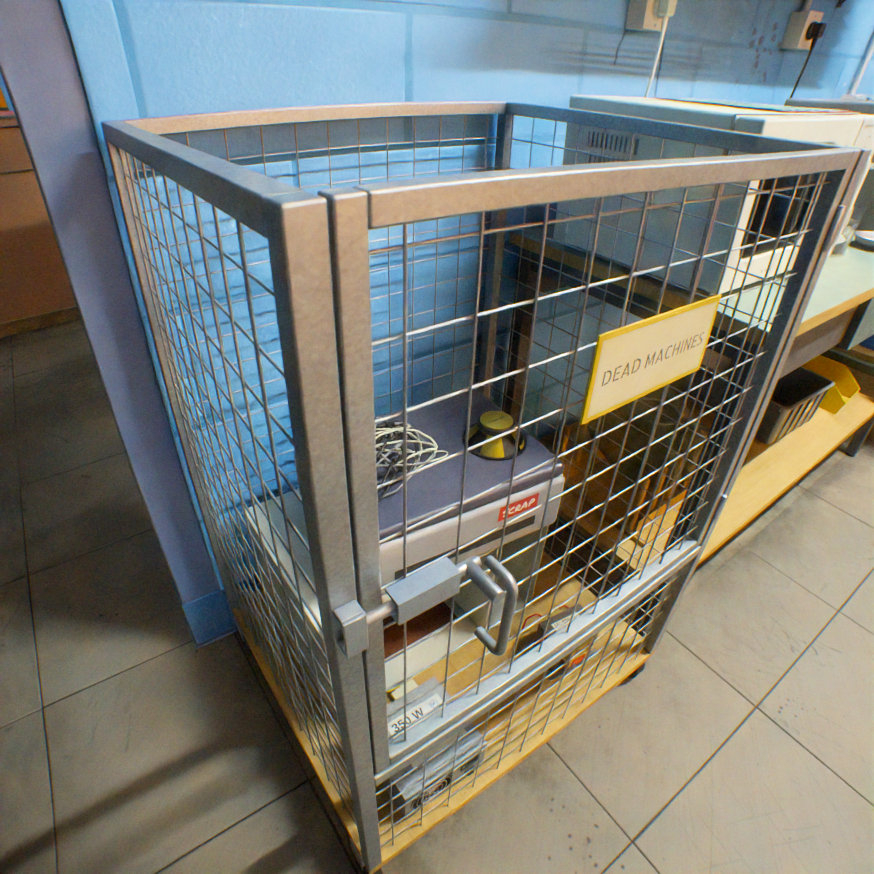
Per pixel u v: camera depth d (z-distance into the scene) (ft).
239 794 2.961
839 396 5.032
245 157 2.342
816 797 2.937
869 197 3.774
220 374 2.878
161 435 2.873
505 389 4.105
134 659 3.649
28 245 7.385
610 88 3.420
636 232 2.778
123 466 5.405
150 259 2.120
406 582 1.304
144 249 2.255
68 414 6.170
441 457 2.927
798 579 4.275
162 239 2.380
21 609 3.940
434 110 2.695
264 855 2.710
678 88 3.781
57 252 7.645
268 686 3.536
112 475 5.286
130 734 3.215
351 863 2.697
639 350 1.449
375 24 2.427
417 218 0.853
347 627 1.178
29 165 6.952
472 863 2.698
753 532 4.733
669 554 2.621
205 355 2.778
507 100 3.035
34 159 1.984
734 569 4.379
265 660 3.231
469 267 3.496
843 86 5.127
